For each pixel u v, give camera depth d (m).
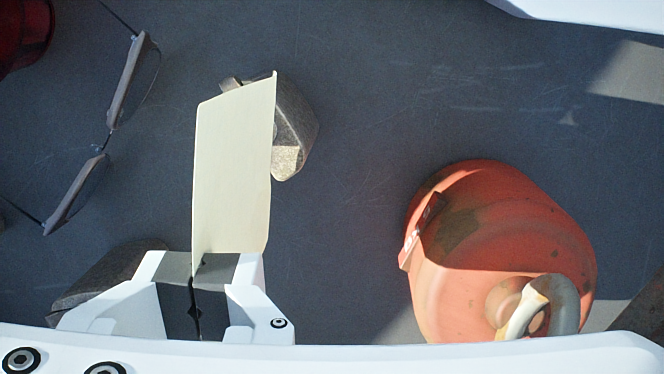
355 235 0.348
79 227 0.358
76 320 0.113
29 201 0.356
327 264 0.354
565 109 0.321
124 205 0.352
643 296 1.218
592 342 0.094
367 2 0.313
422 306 0.250
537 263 0.236
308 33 0.319
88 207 0.354
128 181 0.348
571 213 0.337
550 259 0.235
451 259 0.238
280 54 0.323
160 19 0.321
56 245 0.363
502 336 0.229
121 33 0.324
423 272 0.249
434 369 0.090
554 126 0.324
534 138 0.327
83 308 0.118
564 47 0.312
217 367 0.091
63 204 0.304
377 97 0.326
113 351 0.093
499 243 0.235
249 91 0.177
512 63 0.316
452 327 0.246
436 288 0.242
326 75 0.325
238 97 0.166
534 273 0.237
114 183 0.349
